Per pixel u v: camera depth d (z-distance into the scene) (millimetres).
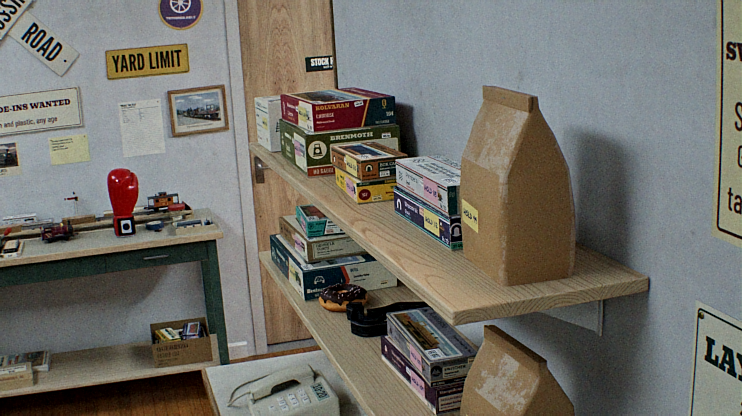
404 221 1446
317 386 2182
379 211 1522
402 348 1554
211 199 4672
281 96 2034
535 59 1328
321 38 4758
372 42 2112
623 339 1181
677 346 1056
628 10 1066
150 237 4124
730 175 918
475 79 1557
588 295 1078
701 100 952
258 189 4842
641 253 1114
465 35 1572
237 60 4544
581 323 1226
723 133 920
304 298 2013
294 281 2095
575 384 1331
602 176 1185
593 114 1186
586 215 1241
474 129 1196
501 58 1442
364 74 2210
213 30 4484
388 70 2022
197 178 4627
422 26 1774
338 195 1664
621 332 1184
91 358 4483
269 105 2153
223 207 4699
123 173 4088
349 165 1615
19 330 4526
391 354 1603
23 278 3981
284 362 2499
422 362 1441
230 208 4711
